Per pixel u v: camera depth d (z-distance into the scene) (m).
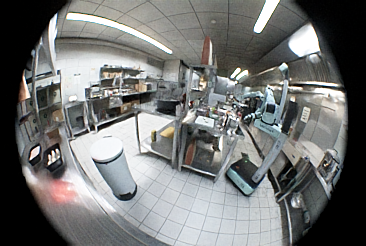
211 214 0.722
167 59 4.636
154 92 3.876
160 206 0.794
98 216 0.103
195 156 1.446
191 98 1.008
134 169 1.236
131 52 2.684
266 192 0.847
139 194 0.882
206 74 1.131
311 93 0.567
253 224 0.453
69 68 0.938
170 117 1.056
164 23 1.315
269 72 2.009
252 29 0.869
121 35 1.551
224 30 1.288
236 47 1.900
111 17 0.681
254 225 0.433
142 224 0.535
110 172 0.591
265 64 1.391
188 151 1.172
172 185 1.105
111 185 0.647
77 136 1.478
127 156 1.453
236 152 1.920
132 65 3.010
